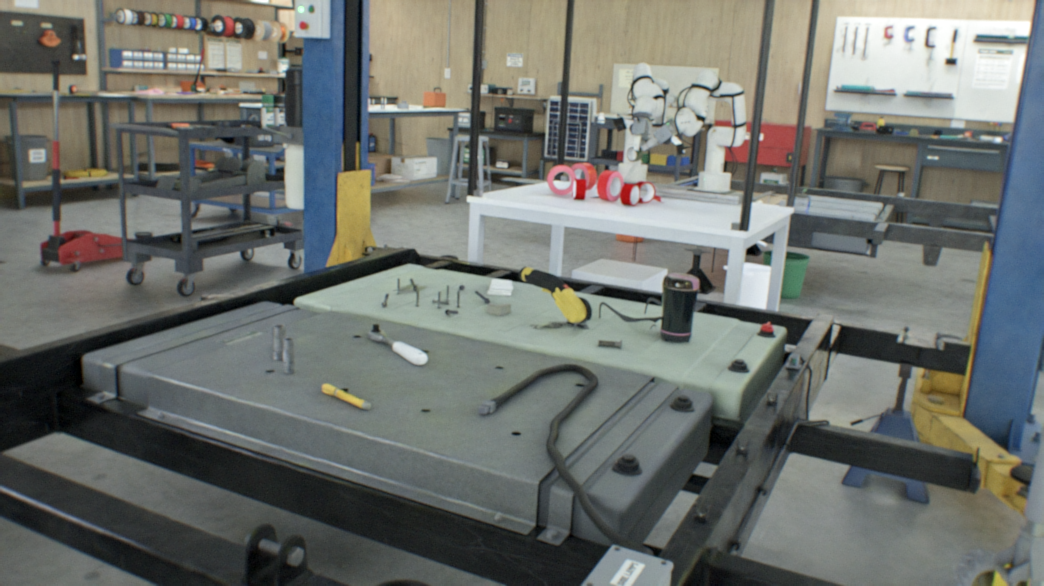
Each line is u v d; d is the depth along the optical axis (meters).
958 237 4.648
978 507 2.653
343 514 1.567
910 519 2.555
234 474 1.678
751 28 8.961
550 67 10.049
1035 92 2.846
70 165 7.771
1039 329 2.972
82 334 1.975
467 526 1.444
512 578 1.423
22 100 6.669
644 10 9.430
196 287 4.747
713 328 2.389
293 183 4.422
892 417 2.747
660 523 2.457
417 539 1.499
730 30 9.061
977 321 3.066
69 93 7.410
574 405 1.720
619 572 1.040
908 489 2.686
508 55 10.254
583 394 1.780
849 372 3.907
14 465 1.228
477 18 3.401
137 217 6.753
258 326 2.188
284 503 1.631
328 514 1.584
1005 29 7.909
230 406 1.710
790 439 1.968
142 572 1.051
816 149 8.236
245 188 4.756
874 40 8.426
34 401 1.852
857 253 5.236
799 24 8.743
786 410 1.818
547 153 9.928
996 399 3.075
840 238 5.230
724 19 9.067
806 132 8.551
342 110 4.201
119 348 1.967
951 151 7.719
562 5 9.841
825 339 2.353
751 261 6.364
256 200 6.850
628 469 1.475
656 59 9.472
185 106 8.845
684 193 3.863
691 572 1.162
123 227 4.633
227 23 8.784
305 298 2.474
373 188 7.578
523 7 10.059
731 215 3.439
